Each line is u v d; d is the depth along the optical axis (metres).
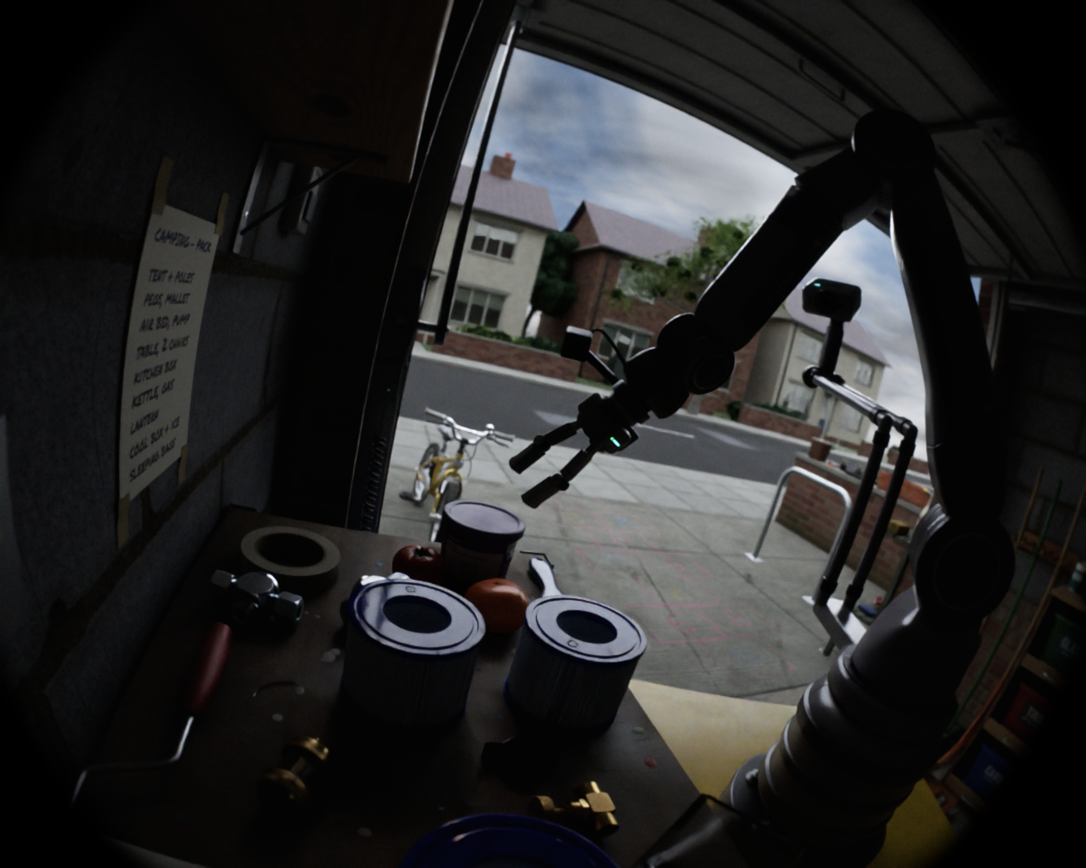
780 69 1.066
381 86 0.278
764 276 0.412
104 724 0.233
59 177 0.138
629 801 0.319
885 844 0.353
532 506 0.510
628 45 1.207
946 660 0.291
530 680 0.393
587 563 3.029
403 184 0.936
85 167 0.156
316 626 0.444
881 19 0.663
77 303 0.190
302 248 0.800
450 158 0.971
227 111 0.302
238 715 0.300
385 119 0.344
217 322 0.454
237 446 0.642
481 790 0.307
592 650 0.384
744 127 1.491
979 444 0.298
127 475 0.291
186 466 0.434
